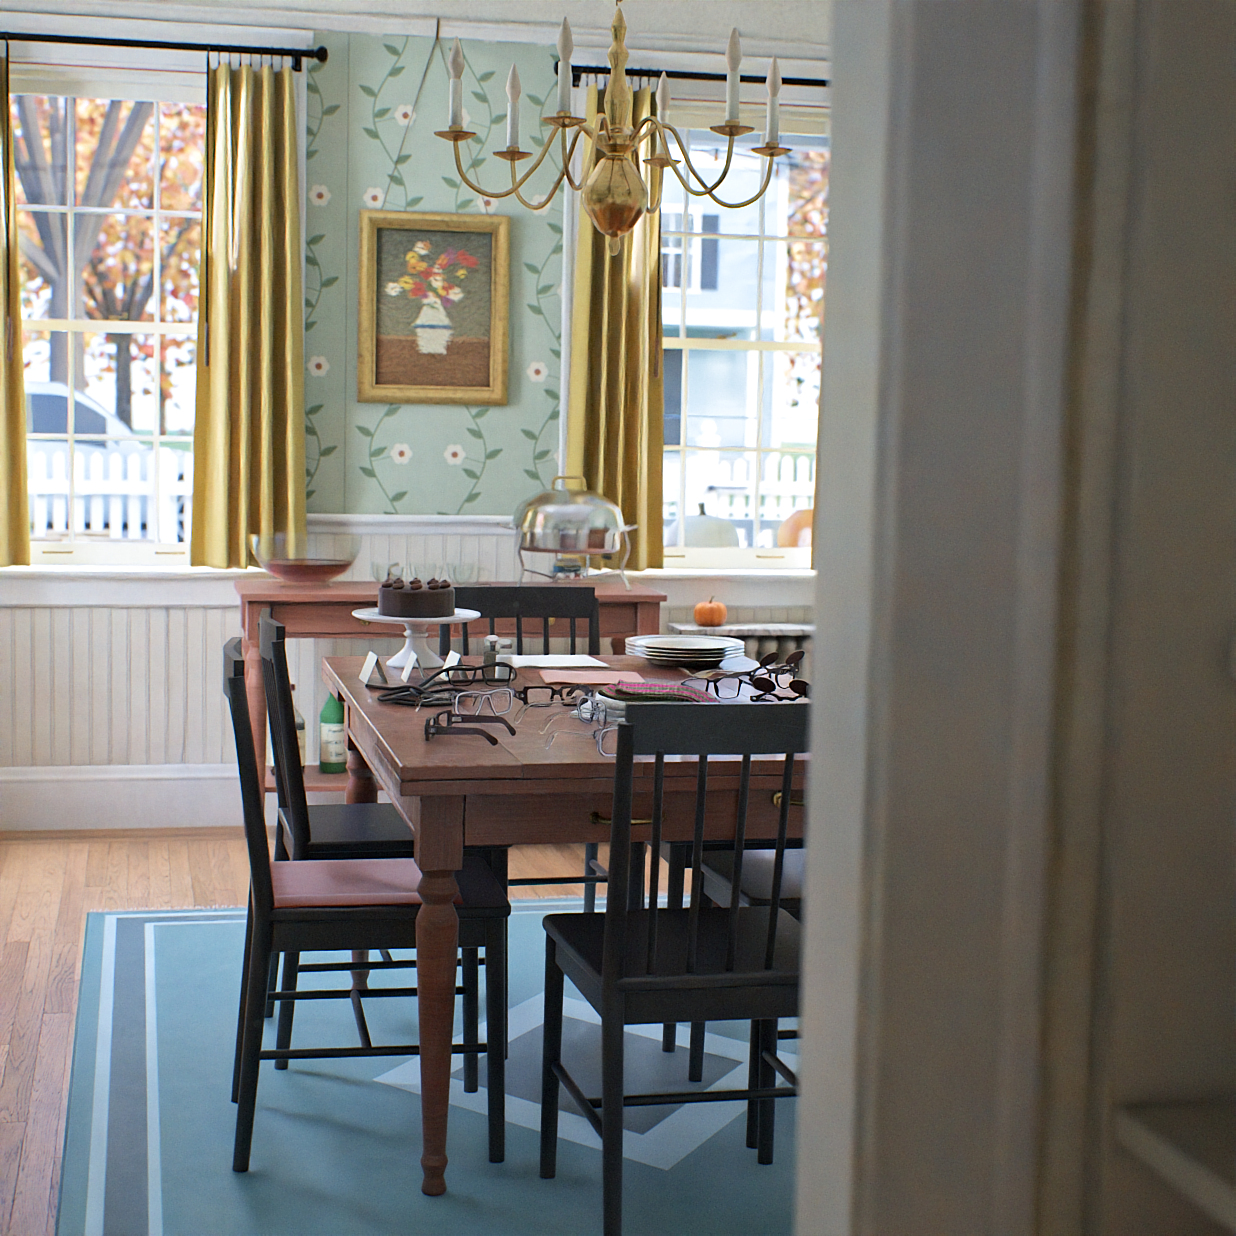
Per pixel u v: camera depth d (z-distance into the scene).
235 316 6.501
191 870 6.059
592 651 5.253
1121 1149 1.427
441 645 5.161
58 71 6.491
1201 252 1.377
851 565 1.426
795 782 3.526
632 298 6.784
